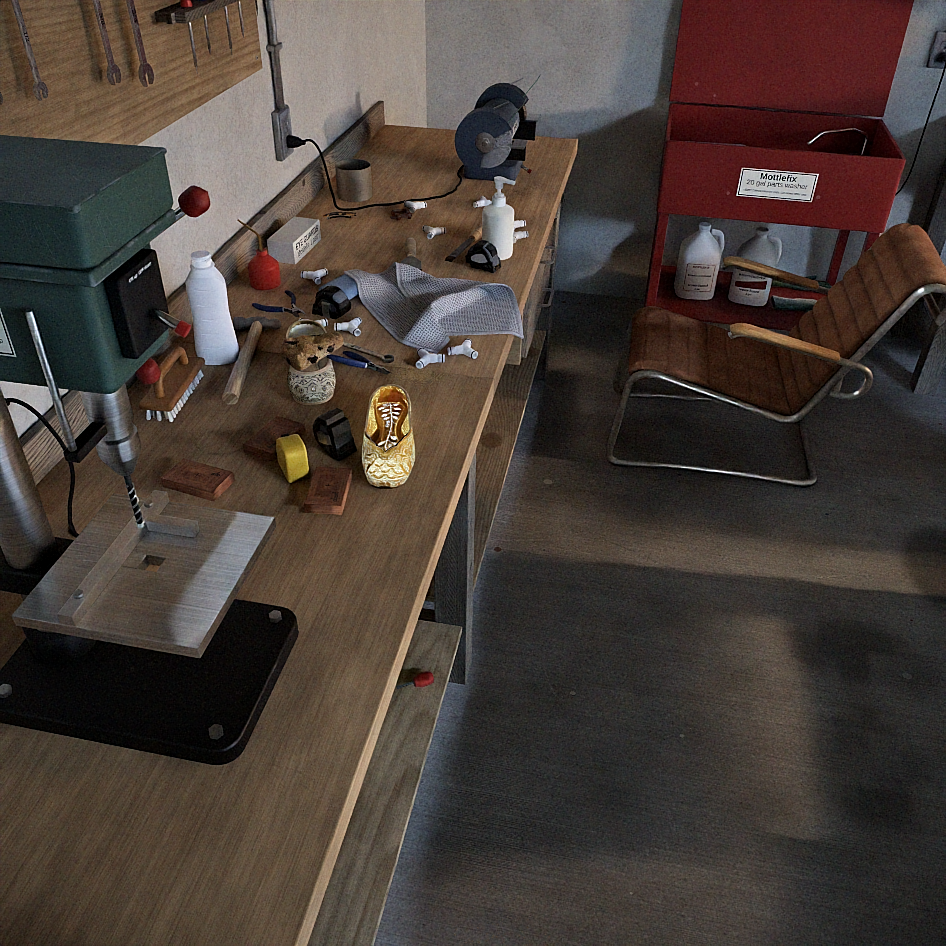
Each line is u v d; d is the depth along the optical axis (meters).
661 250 3.320
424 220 2.403
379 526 1.395
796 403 2.794
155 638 0.941
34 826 0.981
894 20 3.162
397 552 1.348
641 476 2.990
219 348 1.761
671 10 3.333
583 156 3.723
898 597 2.551
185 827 0.983
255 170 2.179
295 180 2.408
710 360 2.914
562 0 3.387
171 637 0.942
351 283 2.021
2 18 1.247
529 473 2.994
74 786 1.021
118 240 0.745
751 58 3.322
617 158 3.700
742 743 2.147
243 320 1.877
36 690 1.093
